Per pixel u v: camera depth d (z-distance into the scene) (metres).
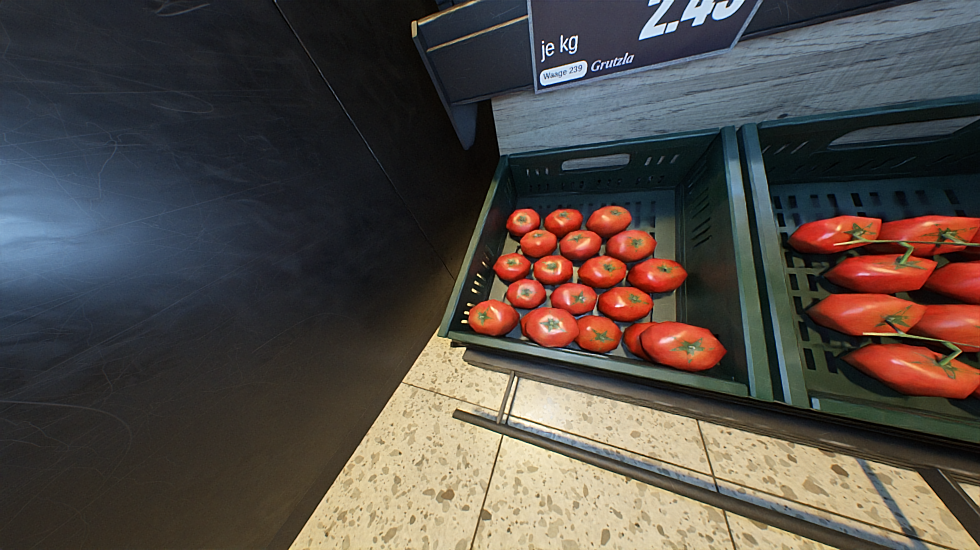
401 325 0.419
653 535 0.253
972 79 0.209
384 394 0.414
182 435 0.184
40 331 0.127
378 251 0.341
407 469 0.339
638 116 0.295
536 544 0.262
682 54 0.157
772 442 0.298
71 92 0.124
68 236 0.130
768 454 0.289
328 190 0.259
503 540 0.268
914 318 0.186
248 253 0.204
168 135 0.155
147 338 0.161
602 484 0.292
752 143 0.229
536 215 0.349
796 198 0.289
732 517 0.254
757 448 0.296
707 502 0.211
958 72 0.208
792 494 0.260
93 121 0.131
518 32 0.165
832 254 0.264
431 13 0.362
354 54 0.261
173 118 0.156
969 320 0.176
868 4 0.129
